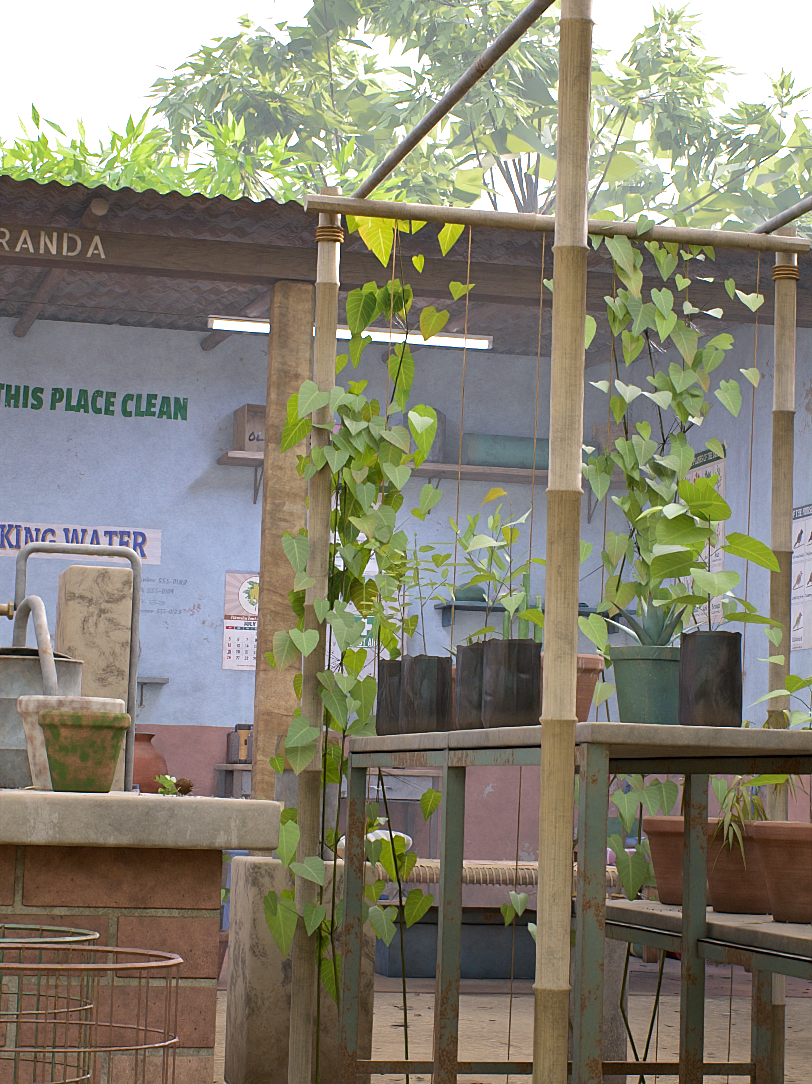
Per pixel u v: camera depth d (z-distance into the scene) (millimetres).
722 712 3724
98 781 3422
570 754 3314
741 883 4539
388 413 5096
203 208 8114
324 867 4883
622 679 3988
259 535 11264
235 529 11240
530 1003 7860
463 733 4061
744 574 10180
